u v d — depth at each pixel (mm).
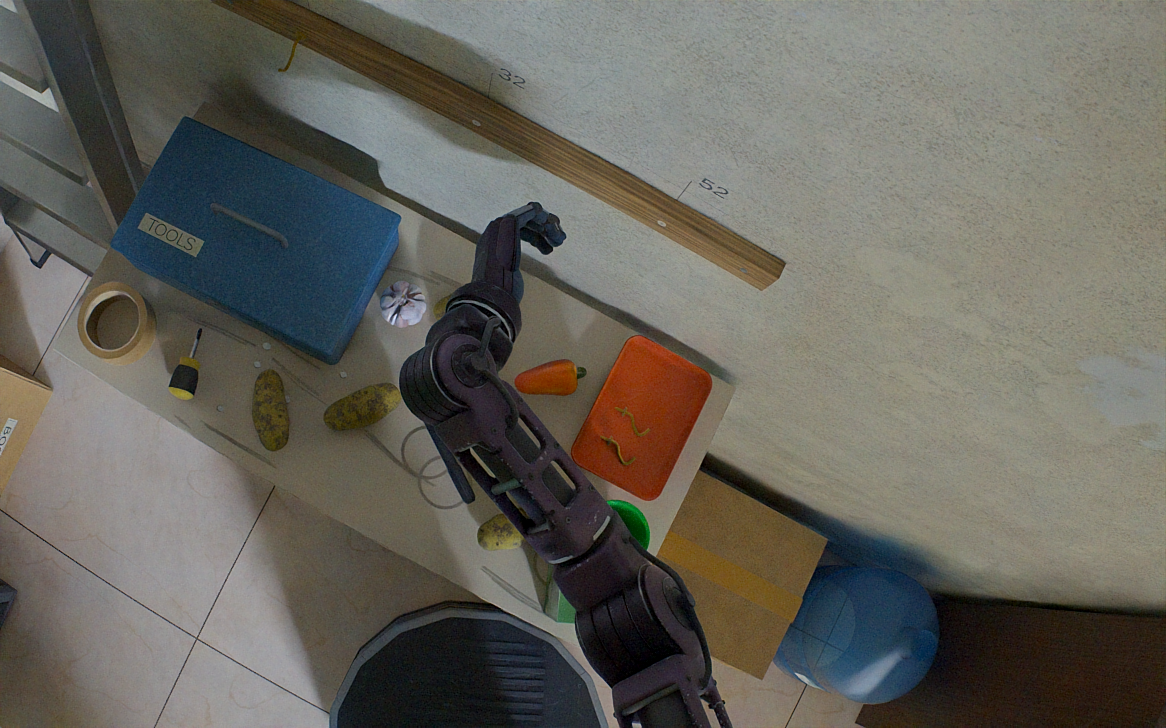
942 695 1714
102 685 1735
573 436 1211
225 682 1784
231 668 1791
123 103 1462
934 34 490
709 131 722
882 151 627
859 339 946
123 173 1235
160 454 1834
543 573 1177
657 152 796
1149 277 577
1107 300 634
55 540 1765
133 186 1316
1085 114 477
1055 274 644
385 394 1149
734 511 1741
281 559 1845
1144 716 1157
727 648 1698
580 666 1669
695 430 1238
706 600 1706
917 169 624
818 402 1191
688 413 1236
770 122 667
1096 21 409
